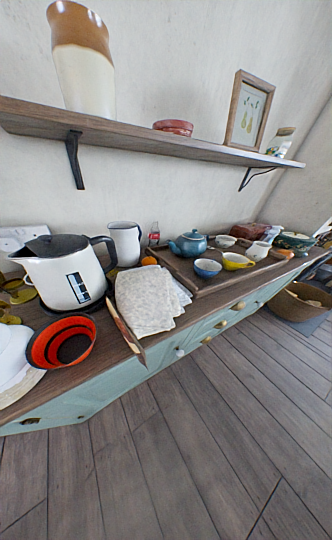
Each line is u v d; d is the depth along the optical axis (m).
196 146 0.359
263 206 1.021
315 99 0.637
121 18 0.290
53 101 0.317
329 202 0.768
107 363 0.259
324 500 0.525
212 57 0.391
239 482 0.549
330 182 0.745
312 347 1.024
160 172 0.526
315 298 1.211
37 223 0.450
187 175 0.585
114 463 0.573
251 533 0.470
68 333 0.287
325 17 0.454
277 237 0.776
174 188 0.596
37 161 0.364
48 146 0.356
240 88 0.366
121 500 0.508
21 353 0.208
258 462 0.590
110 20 0.286
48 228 0.471
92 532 0.461
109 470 0.559
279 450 0.620
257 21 0.387
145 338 0.302
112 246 0.389
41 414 0.295
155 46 0.333
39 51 0.272
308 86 0.581
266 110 0.424
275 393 0.789
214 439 0.641
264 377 0.852
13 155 0.339
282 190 0.913
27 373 0.223
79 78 0.223
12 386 0.208
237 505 0.510
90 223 0.527
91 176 0.437
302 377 0.860
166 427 0.663
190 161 0.553
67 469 0.557
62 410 0.353
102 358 0.265
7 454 0.581
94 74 0.223
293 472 0.573
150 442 0.623
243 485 0.544
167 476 0.553
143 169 0.493
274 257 0.631
